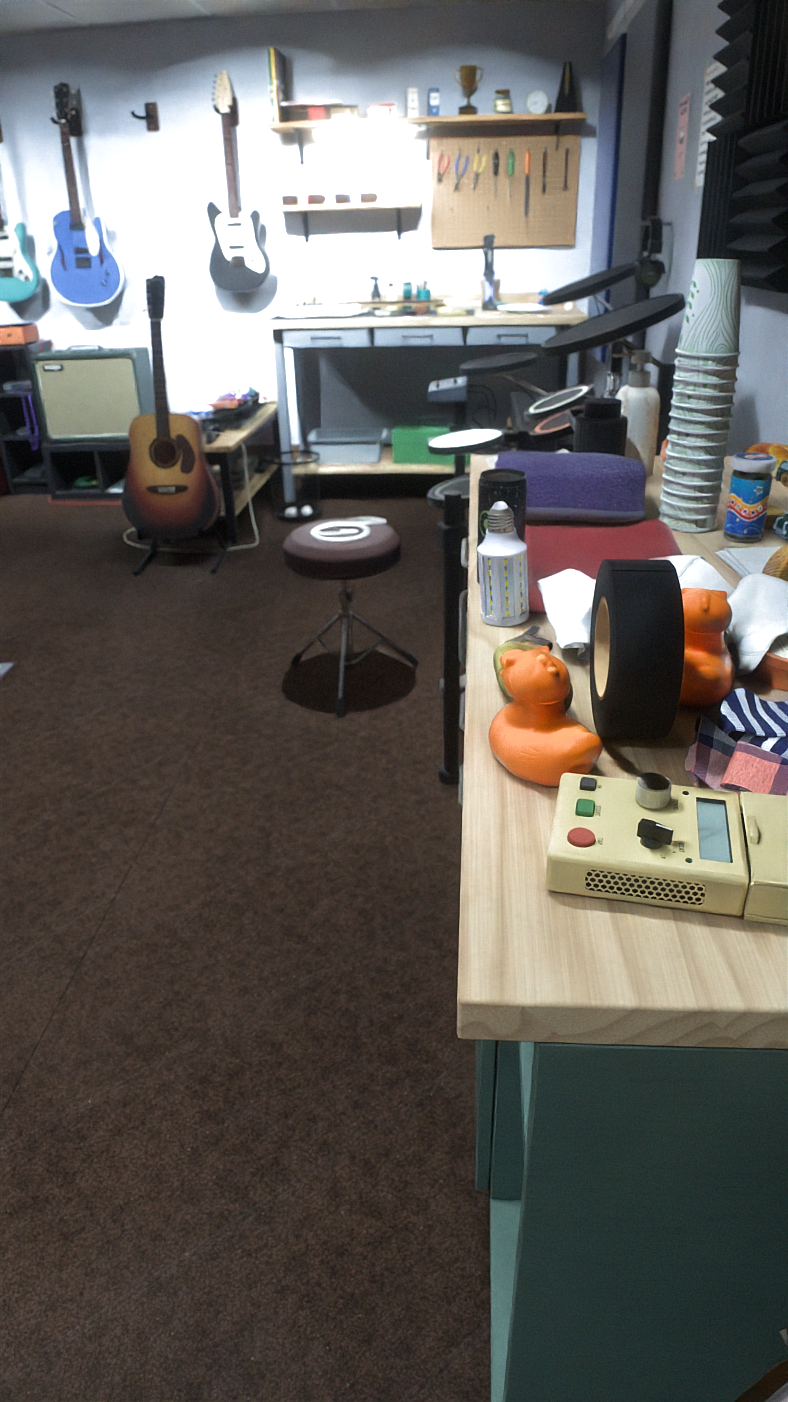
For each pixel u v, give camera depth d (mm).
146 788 2232
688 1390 661
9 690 2737
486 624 907
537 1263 584
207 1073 1462
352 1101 1409
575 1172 531
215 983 1642
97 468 4661
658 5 2520
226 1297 1137
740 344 1917
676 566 943
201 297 4604
